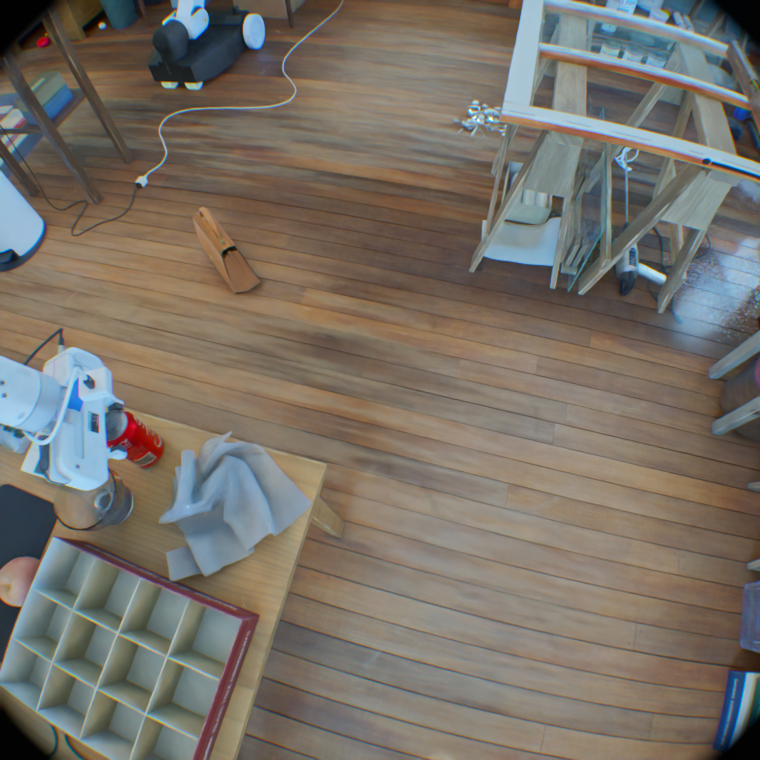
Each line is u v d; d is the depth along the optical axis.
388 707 1.148
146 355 1.634
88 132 2.258
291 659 1.205
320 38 2.566
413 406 1.521
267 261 1.805
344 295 1.728
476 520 1.358
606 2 2.286
